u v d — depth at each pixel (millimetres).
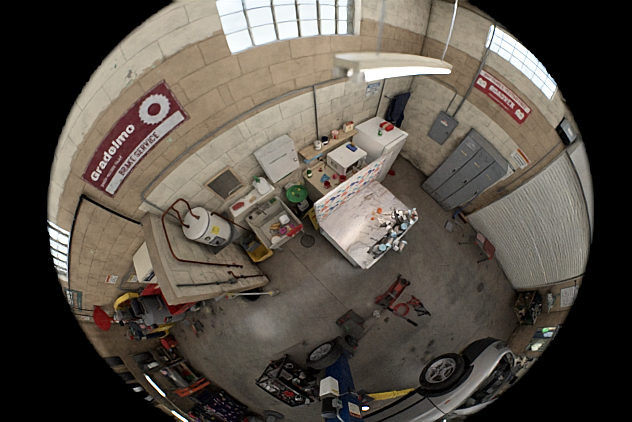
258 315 2411
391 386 1559
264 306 2485
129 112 354
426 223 2980
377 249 1985
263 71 815
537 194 1045
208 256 1541
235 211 1806
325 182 2283
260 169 1729
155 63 246
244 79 789
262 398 1439
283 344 2176
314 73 1071
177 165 954
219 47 450
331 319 2379
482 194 2298
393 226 2201
